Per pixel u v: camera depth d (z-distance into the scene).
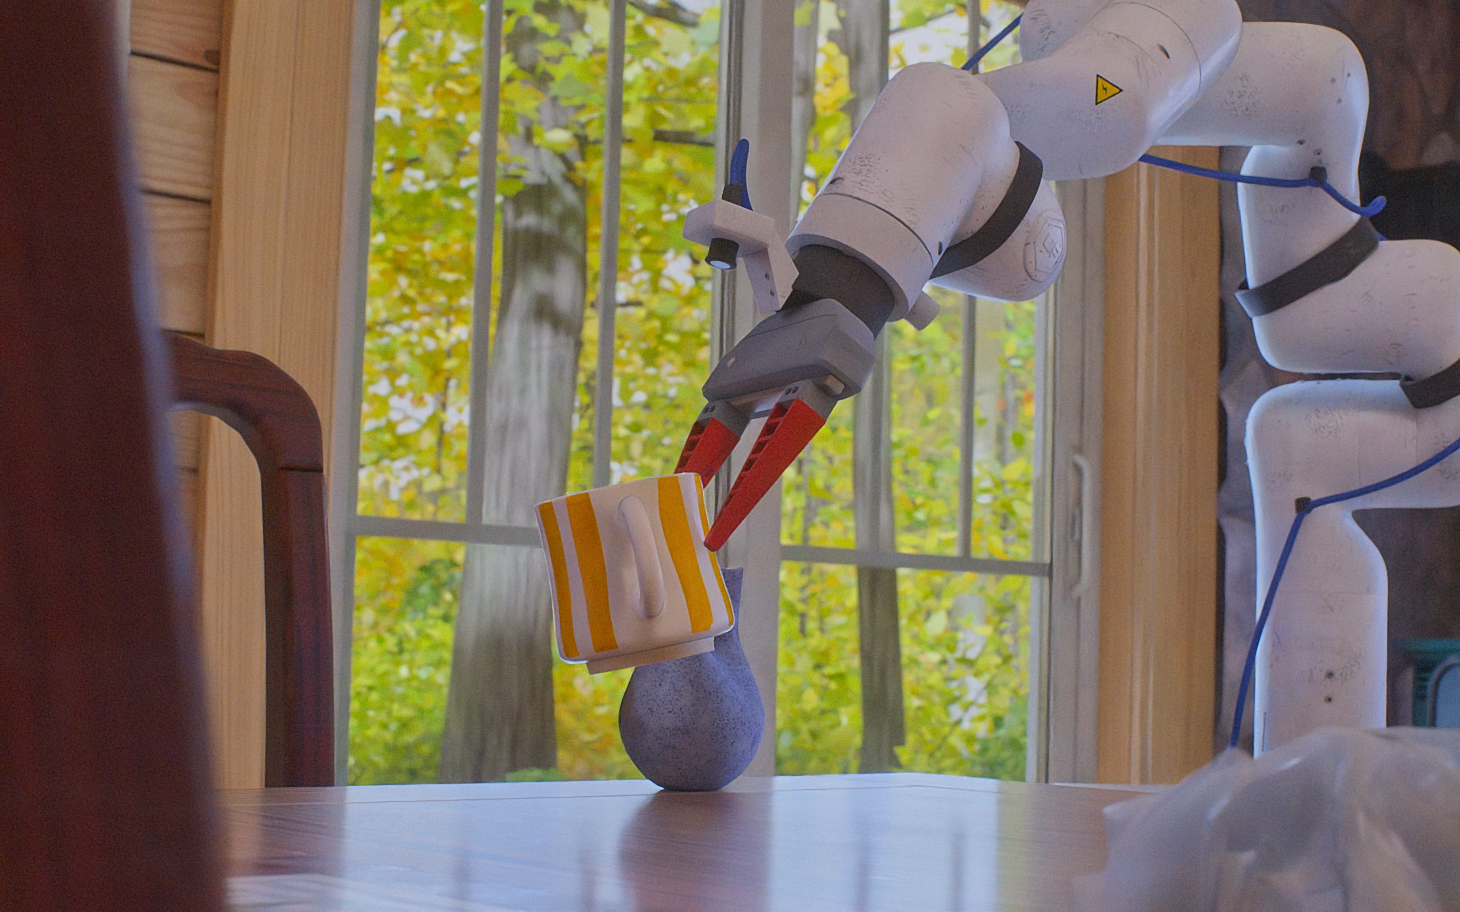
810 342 1.137
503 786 1.241
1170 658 3.617
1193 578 3.663
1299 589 1.627
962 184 1.203
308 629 1.398
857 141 1.212
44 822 0.228
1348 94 1.502
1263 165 1.570
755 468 1.117
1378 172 4.024
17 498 0.225
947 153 1.197
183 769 0.240
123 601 0.235
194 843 0.241
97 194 0.232
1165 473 3.626
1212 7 1.412
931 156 1.193
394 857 0.838
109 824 0.233
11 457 0.225
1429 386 1.572
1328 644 1.615
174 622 0.239
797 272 1.180
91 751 0.232
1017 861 0.896
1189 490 3.664
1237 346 3.750
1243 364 3.794
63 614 0.229
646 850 0.899
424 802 1.110
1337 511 1.640
